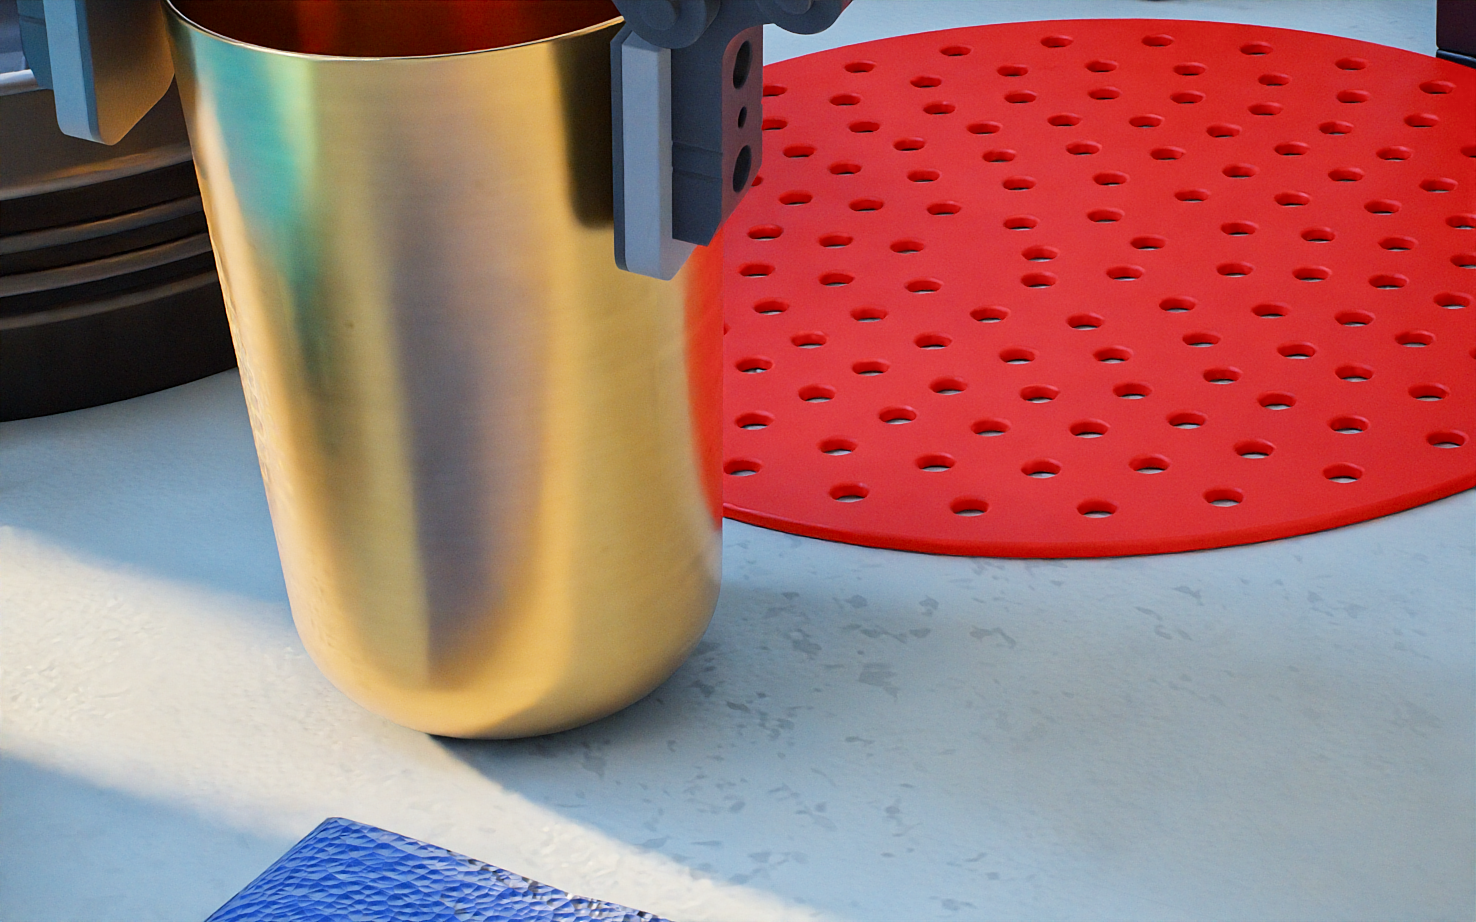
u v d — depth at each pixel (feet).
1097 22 2.672
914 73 2.616
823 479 2.138
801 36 2.707
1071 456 2.143
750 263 2.381
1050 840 1.840
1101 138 2.506
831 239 2.410
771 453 2.168
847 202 2.446
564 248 1.775
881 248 2.386
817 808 1.875
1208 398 2.192
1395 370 2.207
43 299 2.231
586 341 1.804
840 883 1.820
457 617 1.865
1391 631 1.982
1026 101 2.583
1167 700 1.939
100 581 2.109
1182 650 1.979
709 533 1.926
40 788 1.934
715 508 1.930
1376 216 2.381
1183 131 2.507
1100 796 1.869
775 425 2.196
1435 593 2.012
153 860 1.872
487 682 1.884
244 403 2.280
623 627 1.891
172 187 2.224
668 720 1.952
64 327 2.245
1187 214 2.400
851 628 2.018
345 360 1.805
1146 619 2.007
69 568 2.123
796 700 1.961
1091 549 2.061
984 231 2.397
